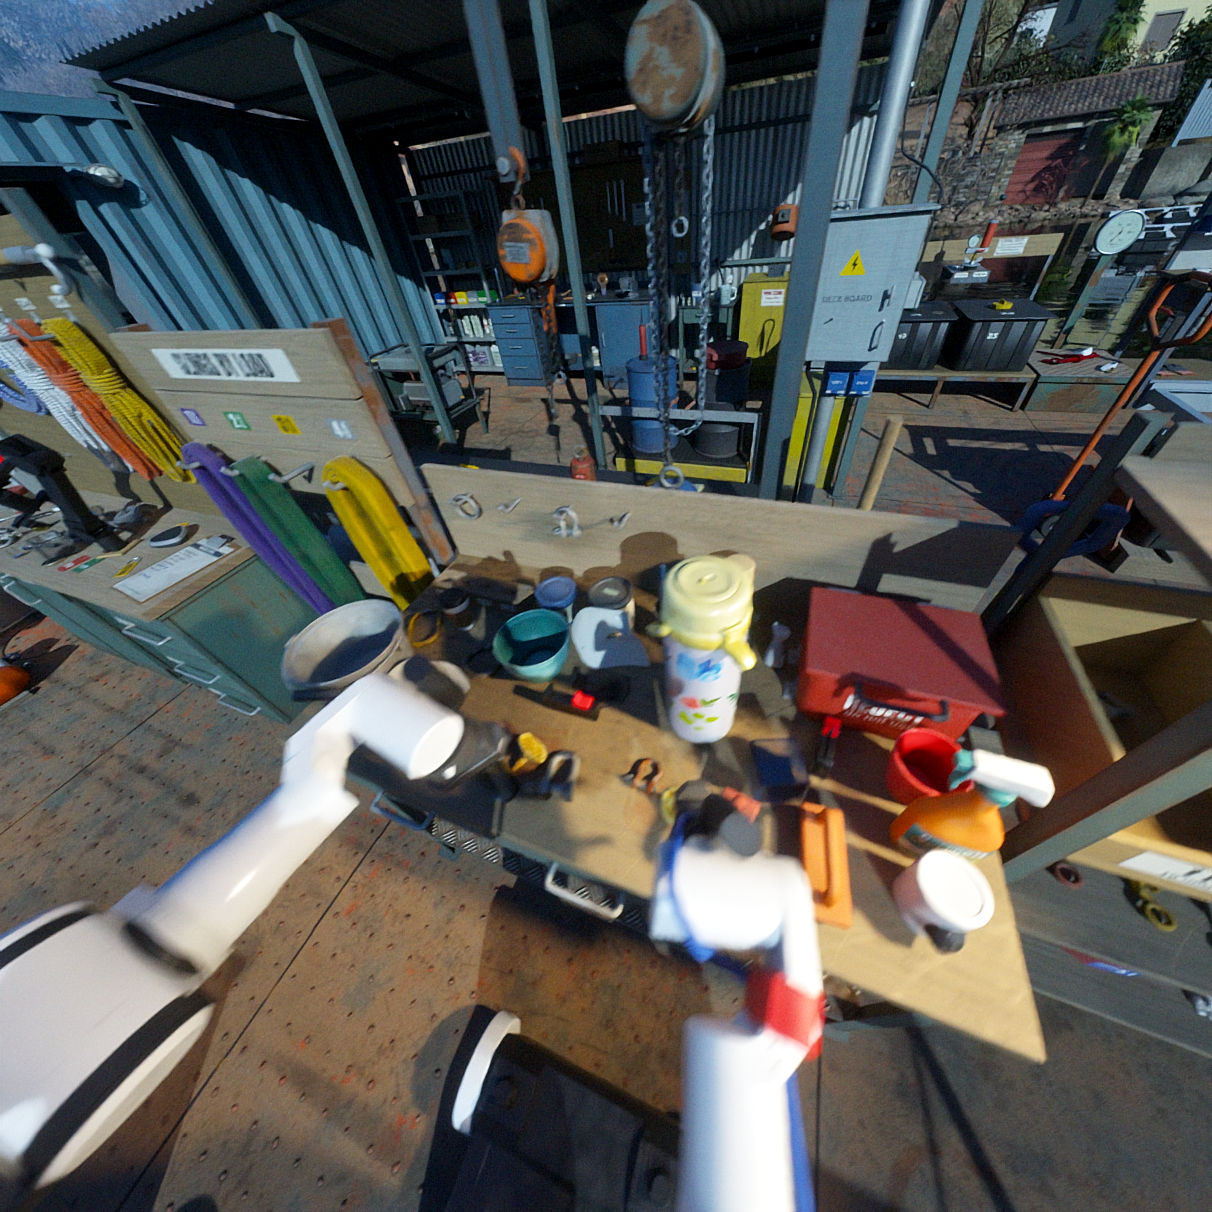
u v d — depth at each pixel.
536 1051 0.985
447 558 1.335
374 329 4.769
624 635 0.916
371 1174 0.987
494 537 1.208
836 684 0.725
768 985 0.301
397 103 3.613
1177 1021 0.950
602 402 4.676
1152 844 0.550
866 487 0.814
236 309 3.633
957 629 0.742
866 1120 0.983
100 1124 0.241
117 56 2.583
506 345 5.031
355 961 1.277
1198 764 0.431
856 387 2.027
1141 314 3.517
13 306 1.281
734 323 4.724
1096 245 3.368
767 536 0.894
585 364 2.889
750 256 4.280
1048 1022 1.070
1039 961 1.039
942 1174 0.922
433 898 1.379
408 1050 1.130
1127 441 0.586
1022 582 0.768
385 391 3.940
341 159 2.569
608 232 4.485
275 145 3.691
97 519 1.539
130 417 1.325
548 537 1.130
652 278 0.990
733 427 3.023
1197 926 0.802
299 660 0.837
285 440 1.155
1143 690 0.783
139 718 2.017
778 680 0.888
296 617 1.765
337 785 0.434
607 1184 0.837
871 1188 0.917
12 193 0.987
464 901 1.366
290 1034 1.172
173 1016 0.278
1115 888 0.854
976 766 0.476
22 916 1.443
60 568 1.547
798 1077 1.039
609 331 4.541
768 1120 0.261
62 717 2.060
